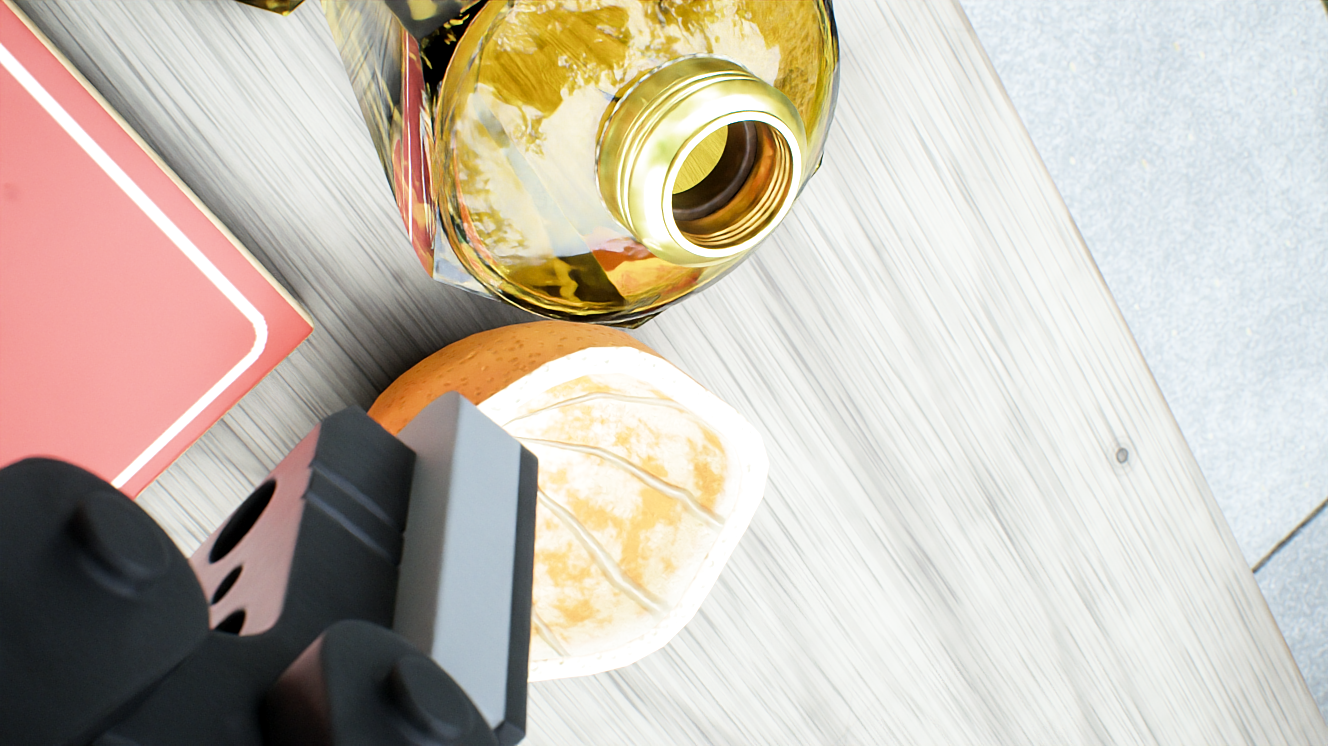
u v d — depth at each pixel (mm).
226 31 392
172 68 390
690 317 463
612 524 453
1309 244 1741
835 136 461
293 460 163
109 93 387
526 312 445
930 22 460
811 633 516
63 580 119
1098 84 1576
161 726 126
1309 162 1704
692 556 445
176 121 395
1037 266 501
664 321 461
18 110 372
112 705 114
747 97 284
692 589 444
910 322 491
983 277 495
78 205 384
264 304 408
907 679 536
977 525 526
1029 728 564
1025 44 1532
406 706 132
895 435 502
